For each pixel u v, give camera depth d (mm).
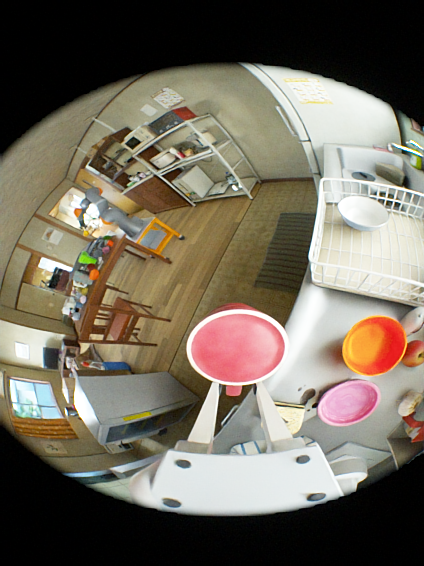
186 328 1438
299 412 208
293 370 284
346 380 225
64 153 784
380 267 261
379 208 230
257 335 125
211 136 949
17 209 832
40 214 1838
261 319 125
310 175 1311
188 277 1650
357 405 181
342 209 281
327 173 406
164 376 1245
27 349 1638
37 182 845
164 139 1121
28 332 1732
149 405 777
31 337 1786
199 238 1805
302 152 1007
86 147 1010
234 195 1676
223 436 268
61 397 1559
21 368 1341
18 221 1126
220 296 1394
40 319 2364
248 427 260
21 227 1422
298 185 1450
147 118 682
